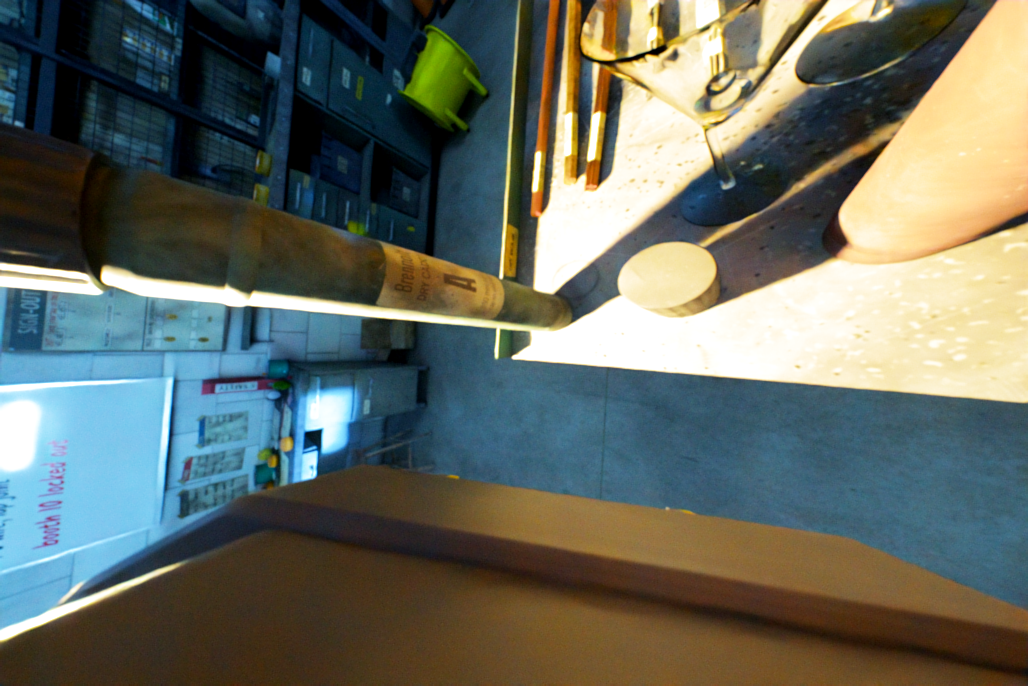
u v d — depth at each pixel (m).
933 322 0.157
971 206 0.101
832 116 0.188
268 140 1.435
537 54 0.372
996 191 0.092
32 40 0.969
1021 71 0.062
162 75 1.254
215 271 0.100
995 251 0.146
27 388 1.146
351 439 2.149
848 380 0.177
